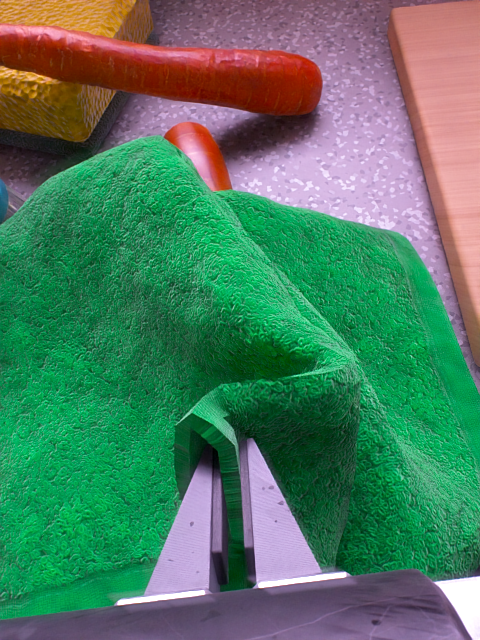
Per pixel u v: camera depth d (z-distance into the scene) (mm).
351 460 146
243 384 128
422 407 193
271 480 118
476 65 259
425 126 244
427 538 153
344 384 135
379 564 152
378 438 158
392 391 196
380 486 155
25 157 276
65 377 201
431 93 253
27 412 200
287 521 107
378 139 263
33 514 178
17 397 203
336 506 147
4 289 207
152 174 181
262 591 57
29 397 202
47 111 247
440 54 265
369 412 160
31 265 205
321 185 252
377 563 152
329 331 171
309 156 261
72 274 200
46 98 241
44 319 205
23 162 275
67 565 169
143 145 190
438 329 206
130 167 187
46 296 204
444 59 263
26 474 185
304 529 142
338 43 300
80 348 201
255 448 129
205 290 162
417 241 233
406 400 194
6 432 198
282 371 153
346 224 214
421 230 236
